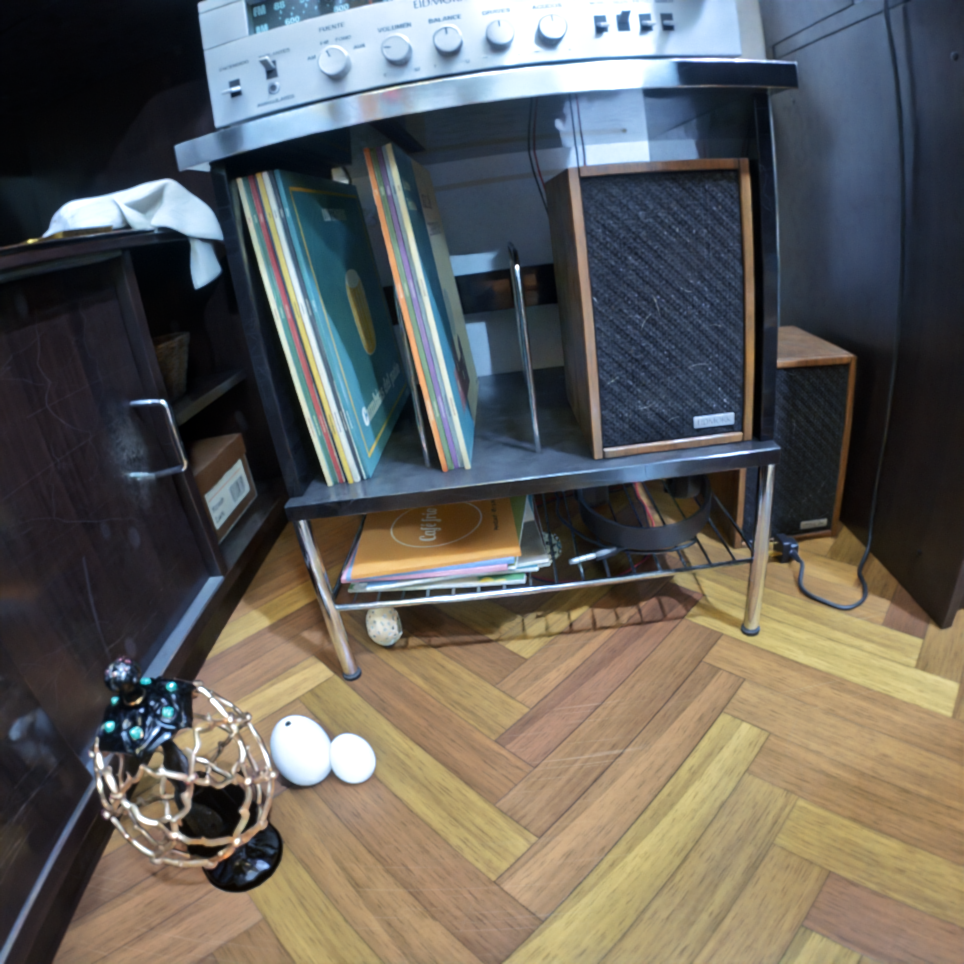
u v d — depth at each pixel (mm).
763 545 578
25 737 355
